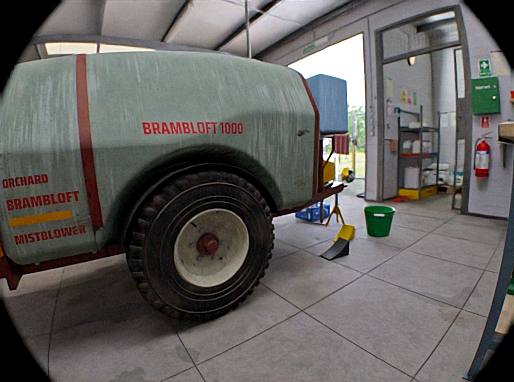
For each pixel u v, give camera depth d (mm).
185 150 1059
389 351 937
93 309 1312
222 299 1231
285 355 974
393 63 3670
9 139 690
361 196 4217
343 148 1695
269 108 1280
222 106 1147
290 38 4637
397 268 1646
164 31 4106
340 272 1659
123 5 3136
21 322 1104
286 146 1389
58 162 782
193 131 1058
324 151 4875
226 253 1330
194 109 1091
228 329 1153
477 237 2044
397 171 4017
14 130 707
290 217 3175
